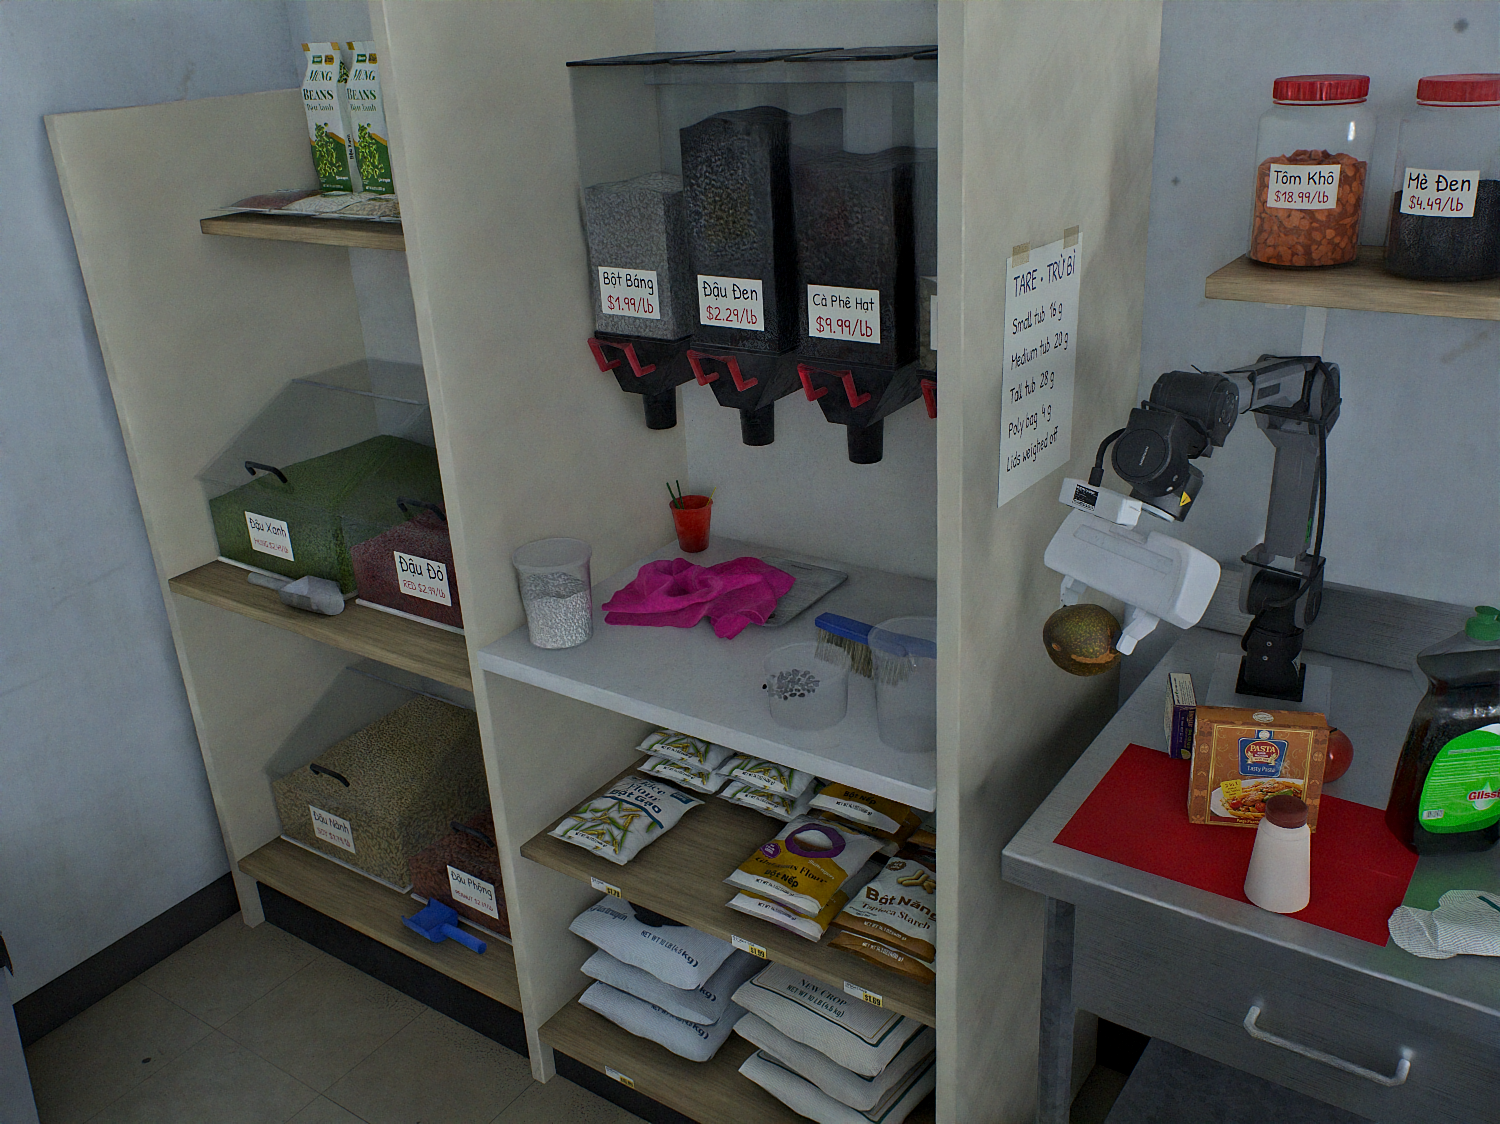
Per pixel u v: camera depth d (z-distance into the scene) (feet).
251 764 8.905
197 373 8.048
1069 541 4.601
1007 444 4.942
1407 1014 4.066
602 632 6.689
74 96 7.407
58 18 7.260
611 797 7.266
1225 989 4.497
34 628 7.779
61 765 8.074
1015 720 5.555
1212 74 5.434
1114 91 5.178
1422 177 4.559
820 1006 6.545
